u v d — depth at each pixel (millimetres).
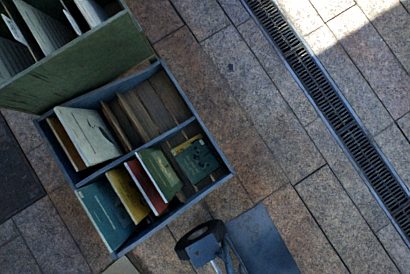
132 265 1353
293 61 1480
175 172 1123
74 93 973
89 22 777
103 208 917
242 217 1395
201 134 1133
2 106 778
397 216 1419
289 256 1380
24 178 1410
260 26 1496
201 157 1107
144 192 933
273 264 1375
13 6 840
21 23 832
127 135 1155
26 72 707
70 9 847
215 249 1129
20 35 767
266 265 1374
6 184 1406
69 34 1012
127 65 1022
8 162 1417
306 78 1472
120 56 927
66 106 956
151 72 1143
